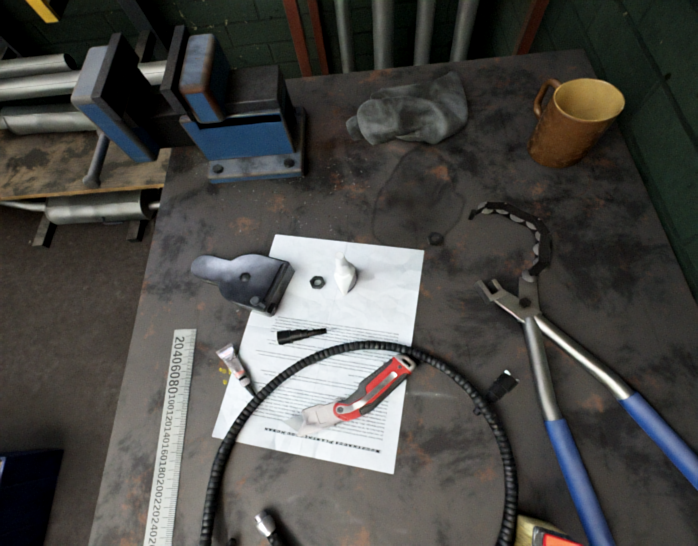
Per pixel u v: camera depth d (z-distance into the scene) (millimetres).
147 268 511
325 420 395
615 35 535
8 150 1326
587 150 475
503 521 348
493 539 350
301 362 423
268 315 452
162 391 440
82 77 435
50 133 1340
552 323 426
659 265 440
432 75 605
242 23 1081
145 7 1003
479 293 447
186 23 1076
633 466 363
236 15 1058
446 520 360
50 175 1255
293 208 527
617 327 417
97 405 1340
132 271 1555
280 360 439
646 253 448
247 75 471
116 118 440
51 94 944
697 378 388
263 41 1136
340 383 422
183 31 441
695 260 428
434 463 381
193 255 512
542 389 382
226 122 478
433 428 394
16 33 1091
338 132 576
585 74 573
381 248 486
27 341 1472
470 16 919
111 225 1664
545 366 390
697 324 409
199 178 567
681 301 421
